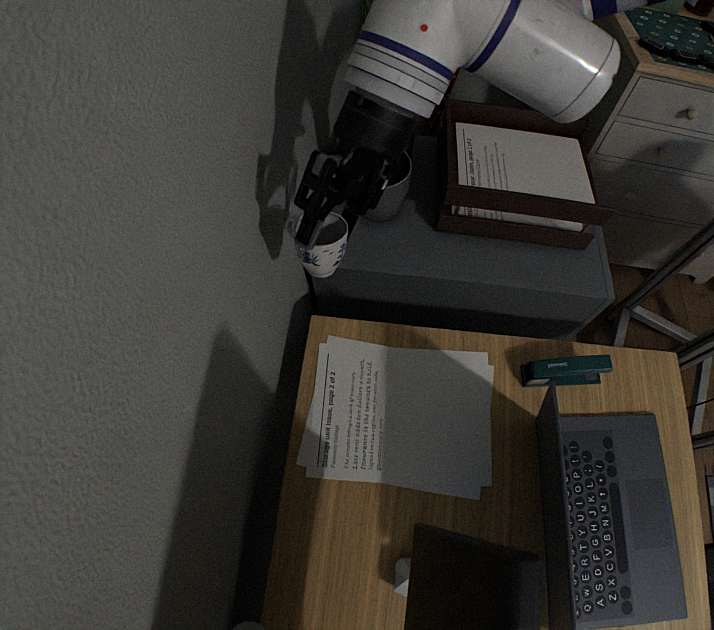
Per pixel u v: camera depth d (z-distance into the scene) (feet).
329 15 2.525
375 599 1.709
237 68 1.221
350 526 1.859
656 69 2.674
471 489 1.915
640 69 2.708
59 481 0.639
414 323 3.230
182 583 1.174
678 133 3.172
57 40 0.522
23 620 0.541
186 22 0.871
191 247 1.106
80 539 0.693
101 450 0.763
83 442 0.705
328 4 2.442
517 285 2.557
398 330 2.297
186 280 1.100
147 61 0.758
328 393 2.142
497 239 2.713
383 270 2.618
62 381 0.643
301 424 2.081
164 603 1.049
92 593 0.725
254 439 1.947
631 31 2.875
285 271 2.262
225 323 1.436
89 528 0.722
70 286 0.646
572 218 2.389
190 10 0.876
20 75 0.473
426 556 1.093
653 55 2.717
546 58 1.068
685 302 5.016
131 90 0.727
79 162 0.624
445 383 2.152
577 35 1.036
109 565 0.788
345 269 2.638
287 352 2.534
